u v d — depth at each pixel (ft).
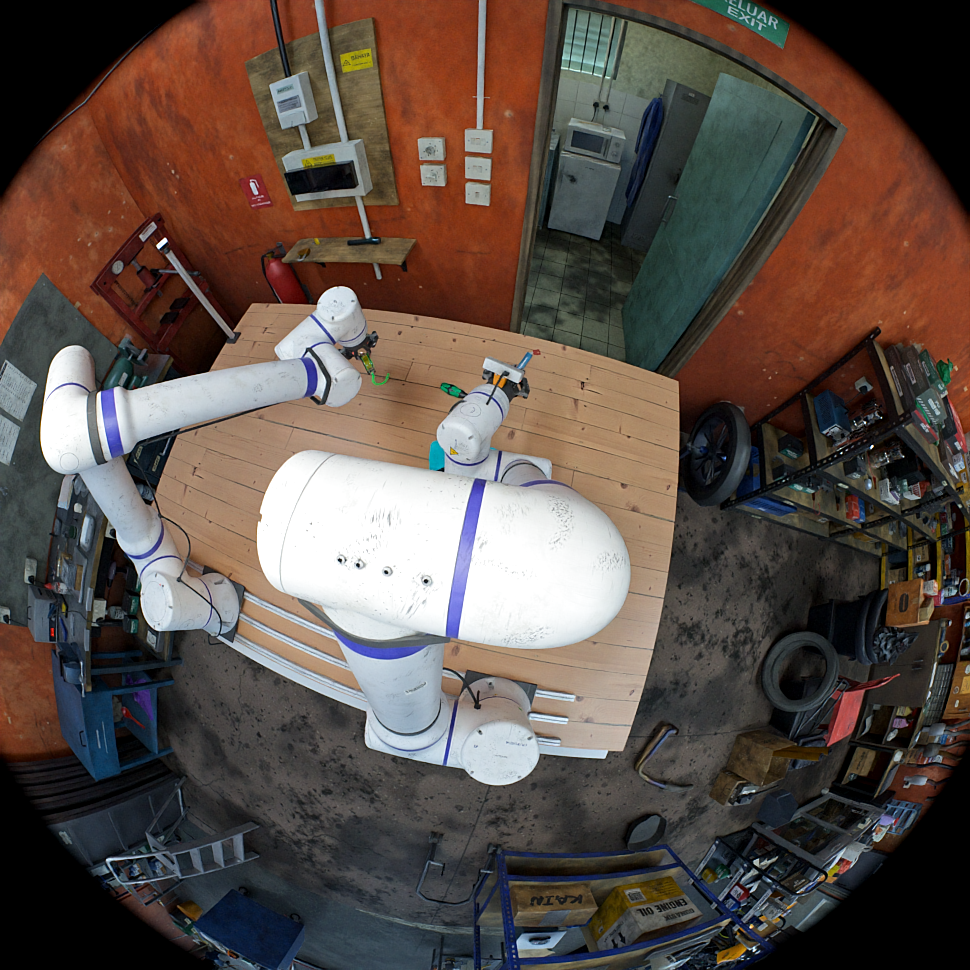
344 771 4.597
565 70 4.301
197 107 1.324
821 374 3.565
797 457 4.870
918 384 1.694
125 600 4.416
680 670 5.266
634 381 3.751
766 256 2.492
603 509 3.292
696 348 4.408
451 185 3.078
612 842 4.033
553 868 3.719
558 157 7.345
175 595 2.021
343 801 4.355
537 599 0.630
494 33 1.129
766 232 2.323
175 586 2.075
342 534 0.651
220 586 2.711
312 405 3.589
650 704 5.085
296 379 1.970
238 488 3.285
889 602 3.060
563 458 3.442
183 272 2.559
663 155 5.298
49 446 0.684
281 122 1.919
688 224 3.955
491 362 2.440
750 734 4.533
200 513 3.183
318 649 2.824
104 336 3.316
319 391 2.177
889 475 3.495
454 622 0.665
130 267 3.315
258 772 4.367
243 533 3.140
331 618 0.803
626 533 3.223
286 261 3.953
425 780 4.634
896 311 1.697
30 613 1.715
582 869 3.662
